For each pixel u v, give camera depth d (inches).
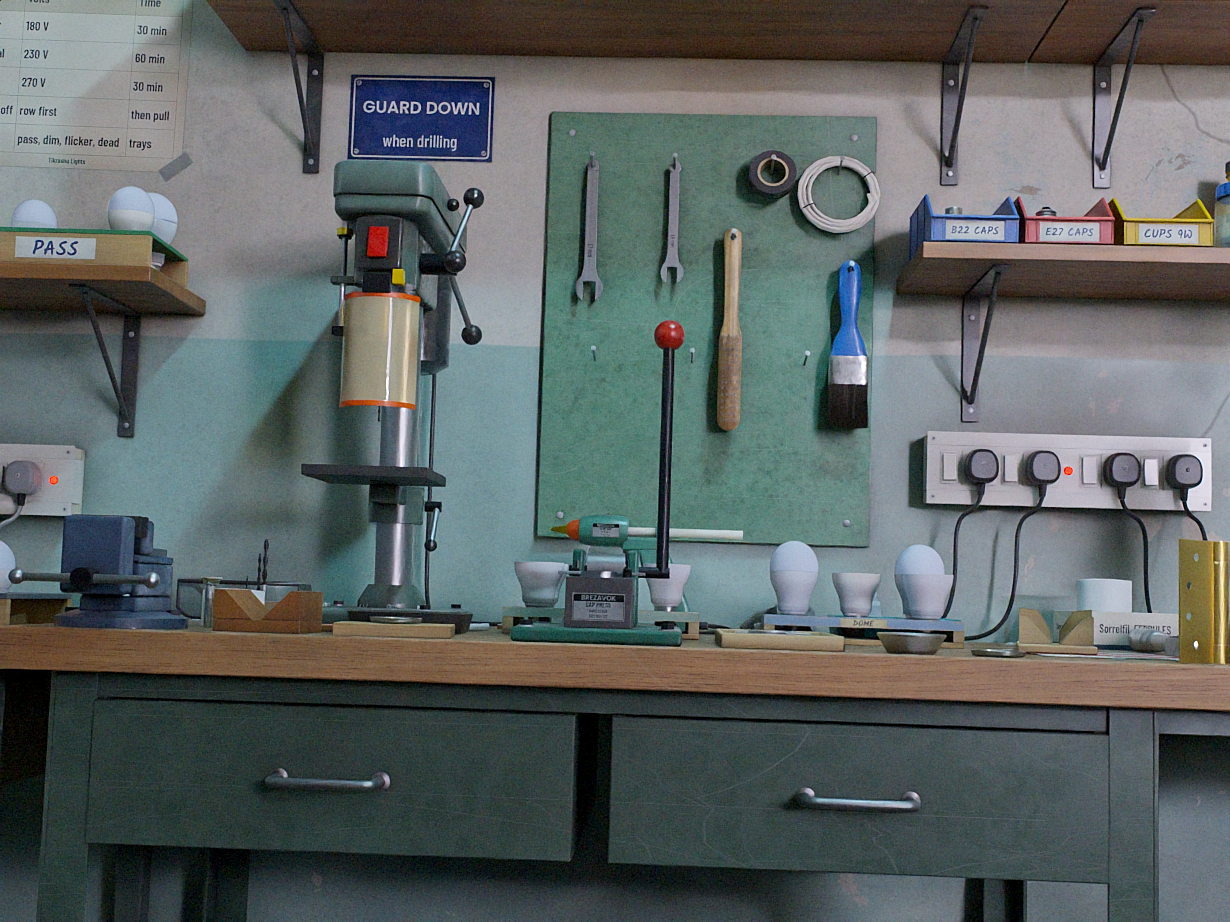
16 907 79.49
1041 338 79.62
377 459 80.61
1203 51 78.43
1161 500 77.00
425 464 80.48
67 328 81.93
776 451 79.26
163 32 83.01
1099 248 71.16
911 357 79.84
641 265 80.38
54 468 79.60
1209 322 79.31
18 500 78.79
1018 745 54.77
